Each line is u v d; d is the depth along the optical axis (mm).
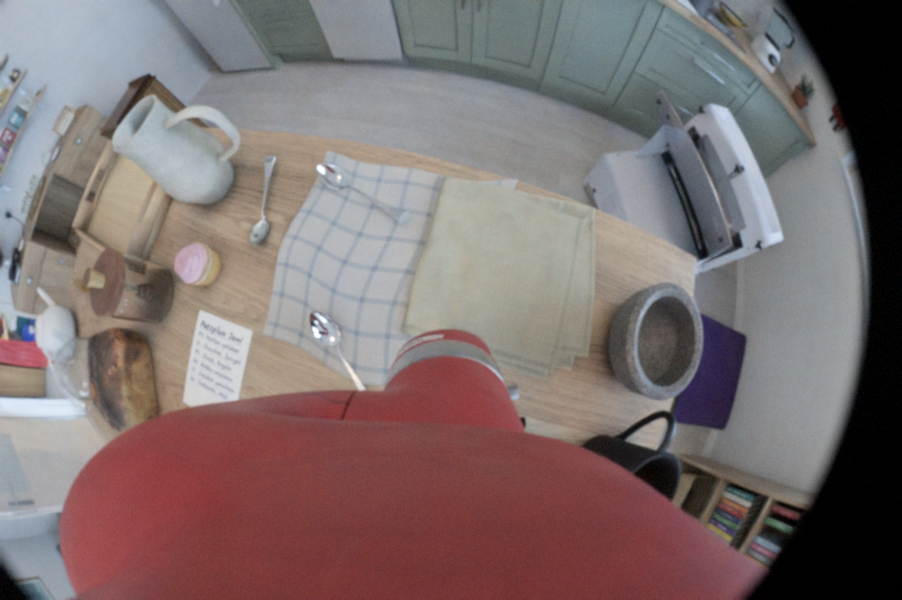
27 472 518
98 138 1037
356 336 341
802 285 353
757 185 455
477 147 1335
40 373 1699
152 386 375
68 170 918
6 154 537
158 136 268
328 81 1605
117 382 307
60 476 766
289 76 1690
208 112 270
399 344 331
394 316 338
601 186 1024
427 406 115
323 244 372
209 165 353
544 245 320
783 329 463
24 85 484
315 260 369
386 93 1500
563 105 1305
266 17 1244
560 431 277
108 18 805
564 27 822
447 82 1451
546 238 321
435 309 328
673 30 491
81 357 443
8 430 591
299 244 376
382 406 119
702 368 763
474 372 140
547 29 877
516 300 314
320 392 129
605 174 970
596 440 251
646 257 294
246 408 67
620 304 292
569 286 305
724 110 491
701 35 402
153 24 1172
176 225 435
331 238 372
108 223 484
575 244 313
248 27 1312
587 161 1223
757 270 735
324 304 356
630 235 304
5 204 671
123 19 921
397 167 375
